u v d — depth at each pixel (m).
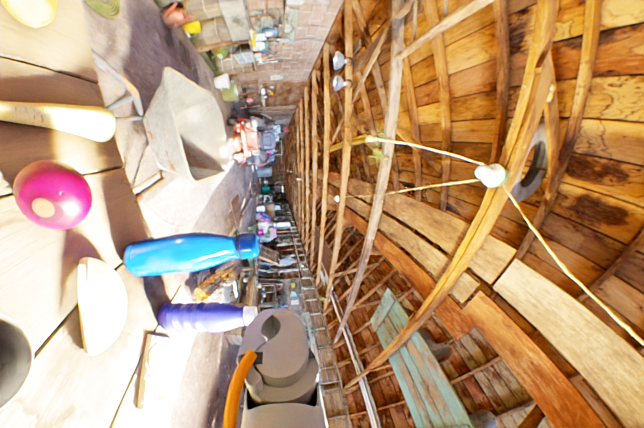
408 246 1.386
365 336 3.363
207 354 1.785
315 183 4.742
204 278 1.835
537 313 0.343
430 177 1.797
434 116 1.207
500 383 0.979
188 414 1.141
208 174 1.007
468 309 0.759
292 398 0.092
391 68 0.826
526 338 0.379
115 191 0.199
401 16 0.425
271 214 9.313
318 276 5.668
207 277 1.856
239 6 0.713
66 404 0.089
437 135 1.325
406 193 2.558
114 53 0.402
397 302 1.614
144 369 0.225
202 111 0.903
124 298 0.200
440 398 0.879
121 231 0.219
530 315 0.375
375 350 2.976
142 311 0.258
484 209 0.553
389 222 1.652
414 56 0.901
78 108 0.089
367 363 2.996
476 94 0.651
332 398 3.029
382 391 2.412
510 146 0.334
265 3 0.893
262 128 3.808
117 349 0.187
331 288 4.344
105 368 0.157
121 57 0.457
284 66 2.490
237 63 1.836
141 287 0.263
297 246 8.762
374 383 2.629
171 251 0.211
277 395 0.095
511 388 0.847
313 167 4.428
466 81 0.652
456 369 1.541
